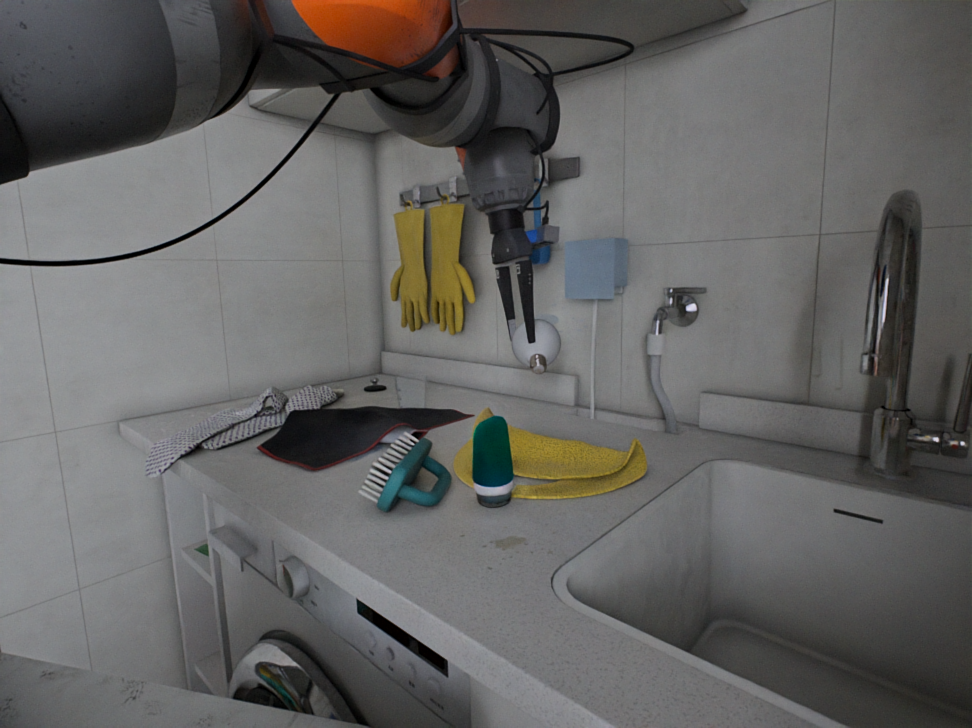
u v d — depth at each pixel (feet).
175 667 3.626
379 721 1.970
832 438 2.403
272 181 3.843
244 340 3.790
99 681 1.343
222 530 2.722
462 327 4.016
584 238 3.207
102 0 0.798
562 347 3.418
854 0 2.198
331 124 4.119
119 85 0.866
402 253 4.163
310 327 4.162
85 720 1.222
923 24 2.064
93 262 1.337
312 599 2.190
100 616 3.274
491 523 1.791
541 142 2.498
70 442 3.091
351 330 4.442
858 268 2.306
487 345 3.864
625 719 0.991
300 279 4.067
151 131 0.988
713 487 2.306
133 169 3.208
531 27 2.584
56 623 3.112
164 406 3.443
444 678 1.638
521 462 2.331
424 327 4.314
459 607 1.340
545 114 2.408
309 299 4.136
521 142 2.501
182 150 3.396
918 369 2.210
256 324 3.844
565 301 3.358
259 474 2.296
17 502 2.936
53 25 0.778
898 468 2.076
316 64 1.420
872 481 2.065
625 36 2.705
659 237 2.891
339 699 2.091
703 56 2.622
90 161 3.050
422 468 2.324
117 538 3.308
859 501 2.018
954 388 2.140
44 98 0.820
